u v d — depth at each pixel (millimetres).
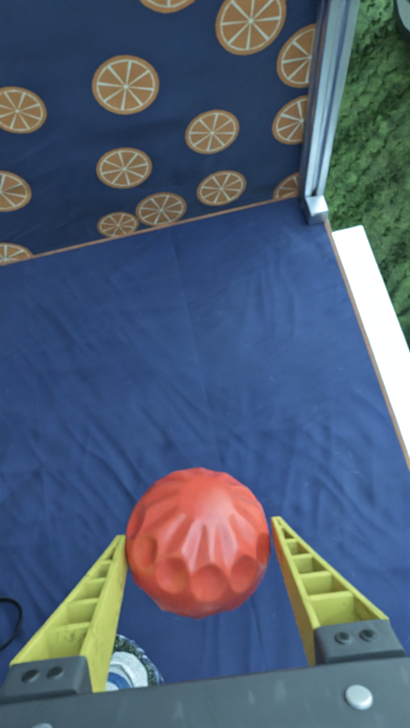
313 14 326
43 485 424
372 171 1582
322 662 135
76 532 408
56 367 458
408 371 430
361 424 416
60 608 169
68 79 333
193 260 482
